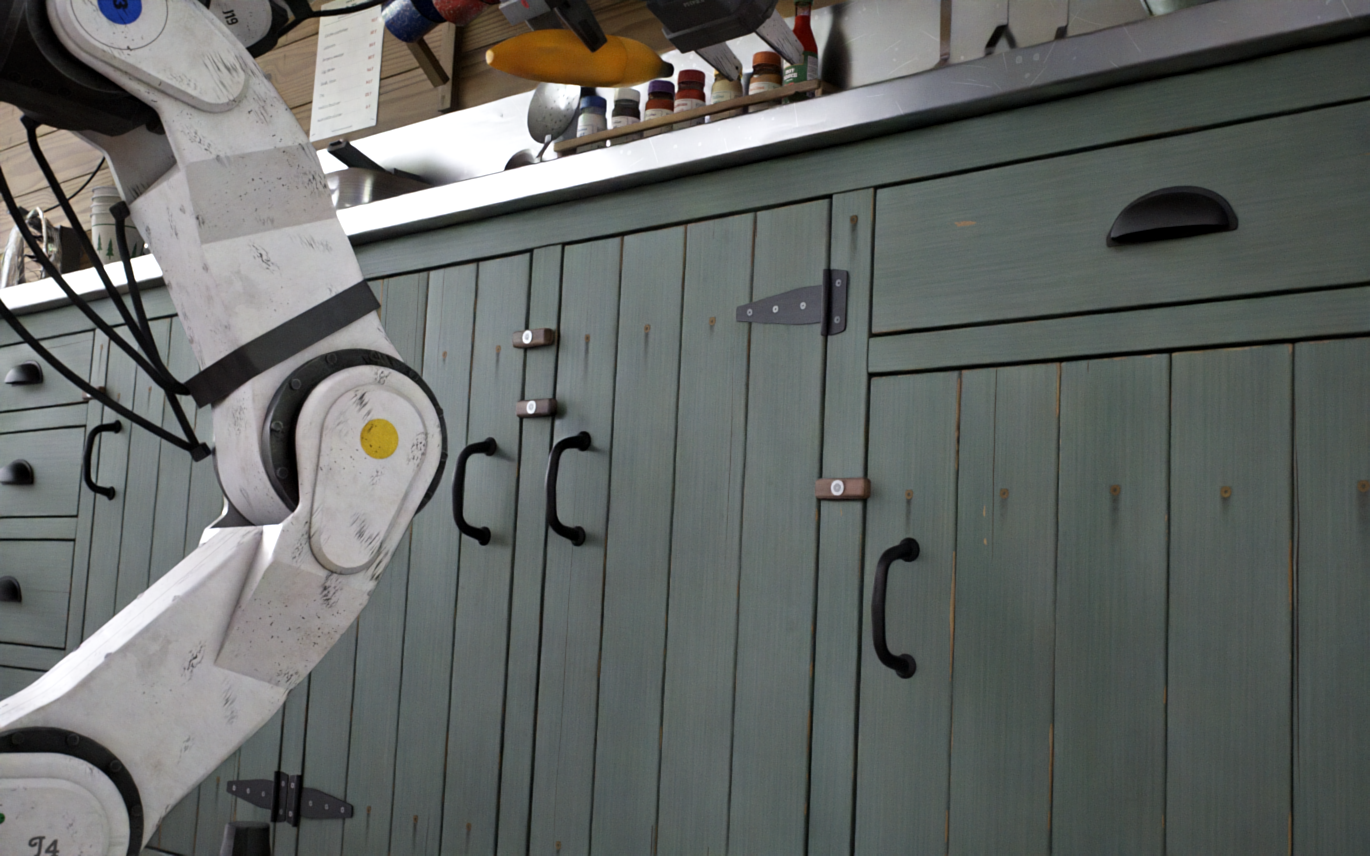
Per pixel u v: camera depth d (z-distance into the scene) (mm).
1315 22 1102
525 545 1641
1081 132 1252
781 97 2154
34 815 1012
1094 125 1245
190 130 1121
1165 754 1145
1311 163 1122
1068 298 1242
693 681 1461
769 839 1379
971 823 1245
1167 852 1134
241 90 1135
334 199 2404
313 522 1134
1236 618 1120
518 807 1601
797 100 1471
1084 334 1229
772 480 1425
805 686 1372
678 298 1533
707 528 1472
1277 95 1146
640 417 1549
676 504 1502
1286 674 1091
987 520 1268
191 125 1122
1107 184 1231
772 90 2160
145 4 1101
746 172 1492
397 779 1738
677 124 2300
